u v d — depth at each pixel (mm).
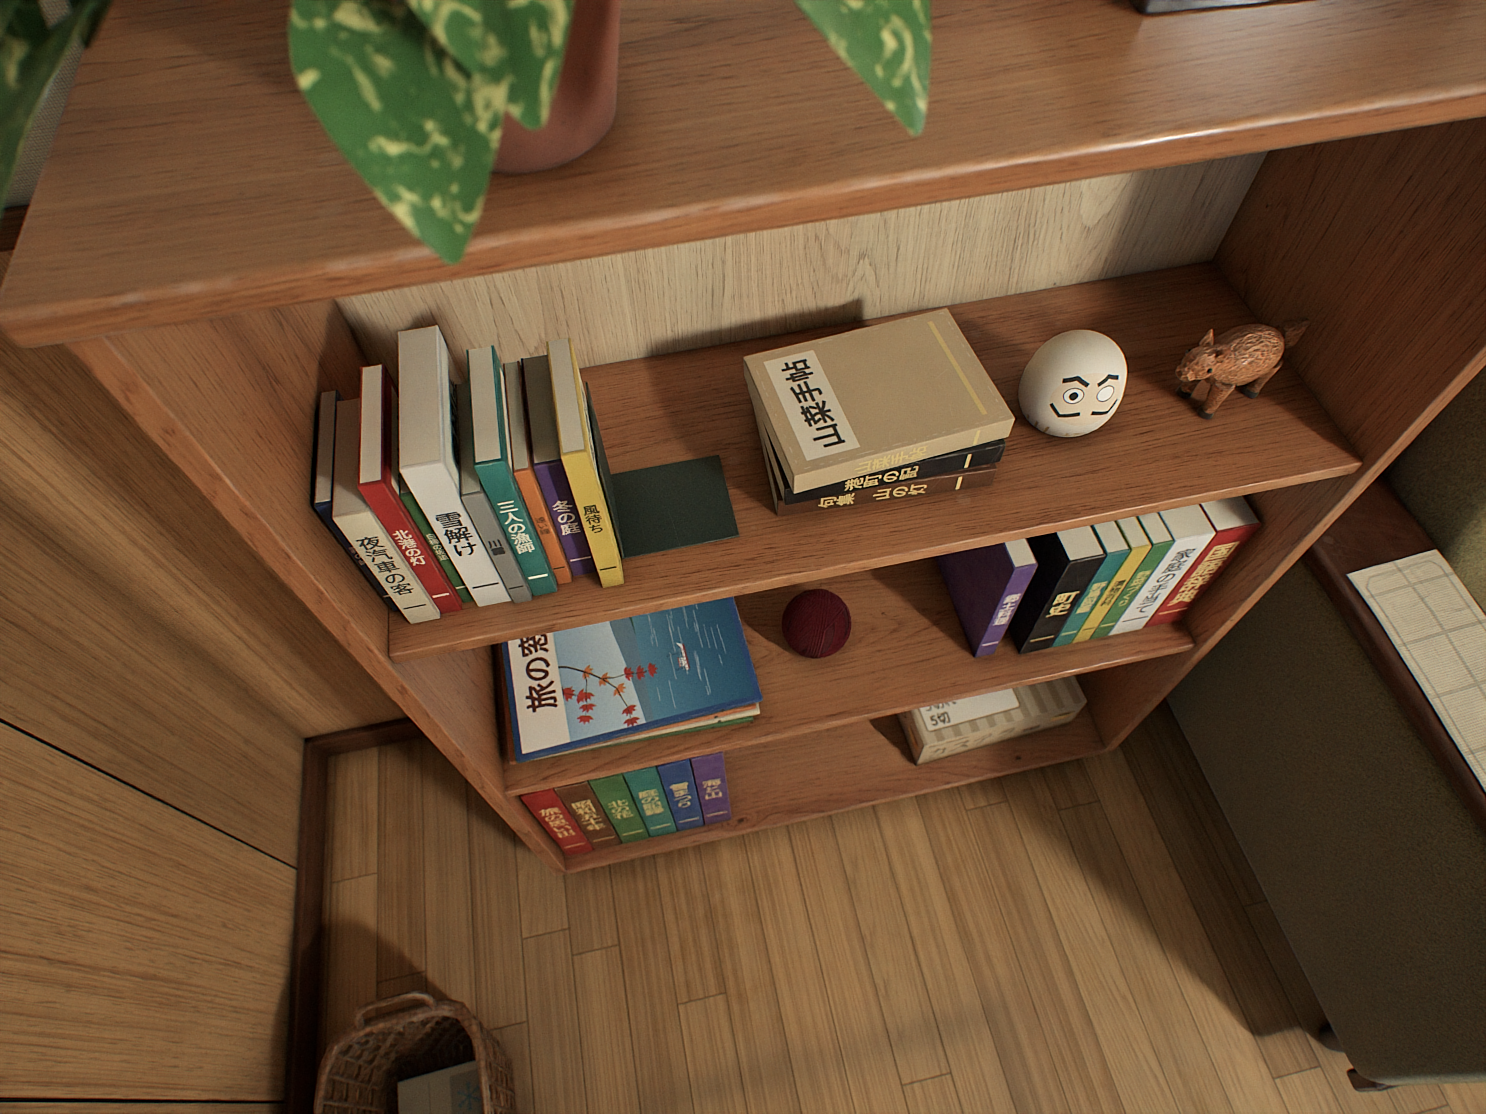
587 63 382
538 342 860
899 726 1472
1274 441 829
